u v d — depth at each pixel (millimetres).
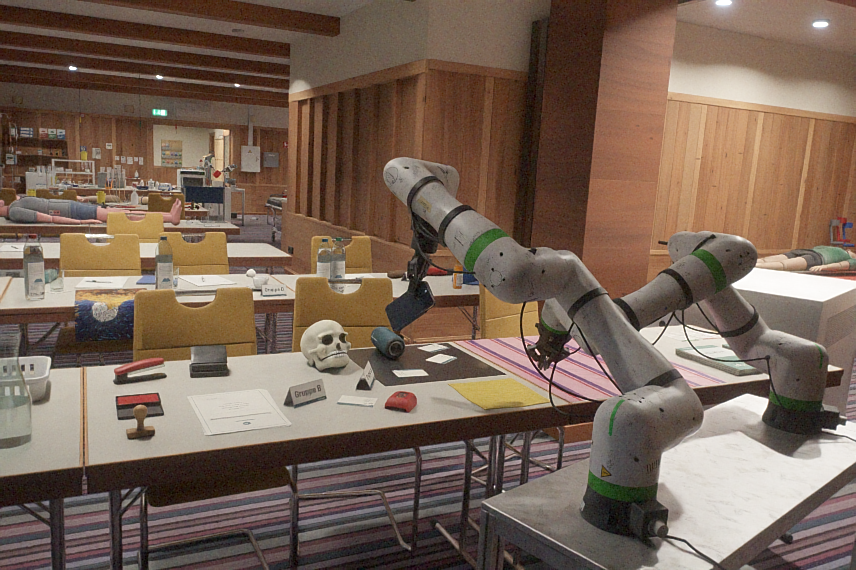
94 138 15424
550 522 1345
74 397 1856
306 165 7754
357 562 2452
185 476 1562
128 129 15698
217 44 7901
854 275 6457
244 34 7840
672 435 1342
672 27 3504
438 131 5157
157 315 2281
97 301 3018
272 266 5077
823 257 6267
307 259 7809
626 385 1491
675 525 1361
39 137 14952
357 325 2758
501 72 5297
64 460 1479
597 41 3366
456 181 1844
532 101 5341
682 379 1469
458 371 2291
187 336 2326
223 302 2379
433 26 4992
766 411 1991
